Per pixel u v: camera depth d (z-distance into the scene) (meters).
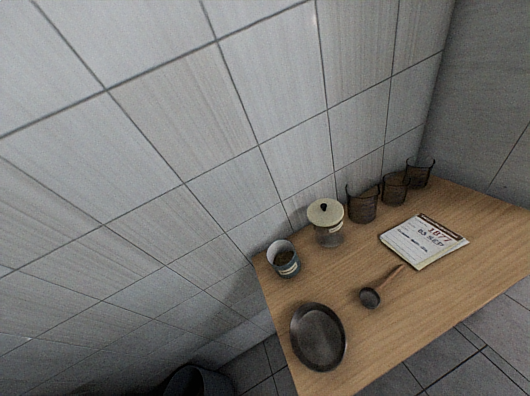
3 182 0.290
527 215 0.431
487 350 0.801
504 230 0.424
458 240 0.434
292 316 0.444
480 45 0.405
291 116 0.408
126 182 0.356
